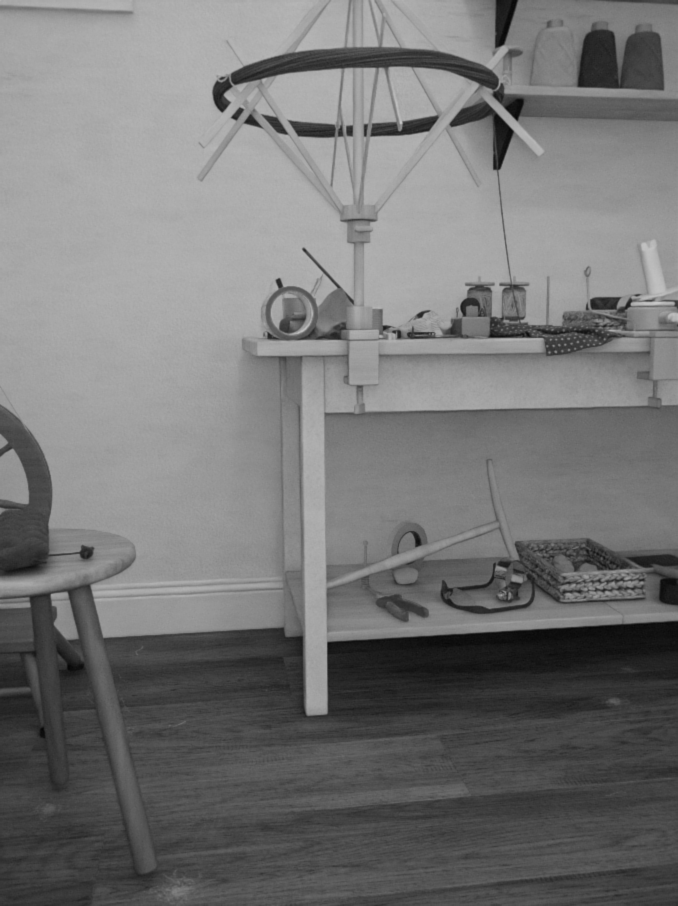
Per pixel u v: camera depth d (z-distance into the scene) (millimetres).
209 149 2103
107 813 1407
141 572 2218
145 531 2205
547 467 2344
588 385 1754
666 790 1465
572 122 2227
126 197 2089
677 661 2028
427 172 2189
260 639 2191
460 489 2315
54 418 2134
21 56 2013
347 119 2142
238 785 1490
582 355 1744
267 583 2263
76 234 2084
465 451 2303
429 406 1711
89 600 1208
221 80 1439
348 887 1216
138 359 2145
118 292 2116
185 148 2094
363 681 1926
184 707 1800
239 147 2113
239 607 2254
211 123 2096
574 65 2085
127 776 1217
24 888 1219
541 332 1722
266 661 2046
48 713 1420
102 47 2036
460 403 1719
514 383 1730
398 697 1841
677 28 2234
